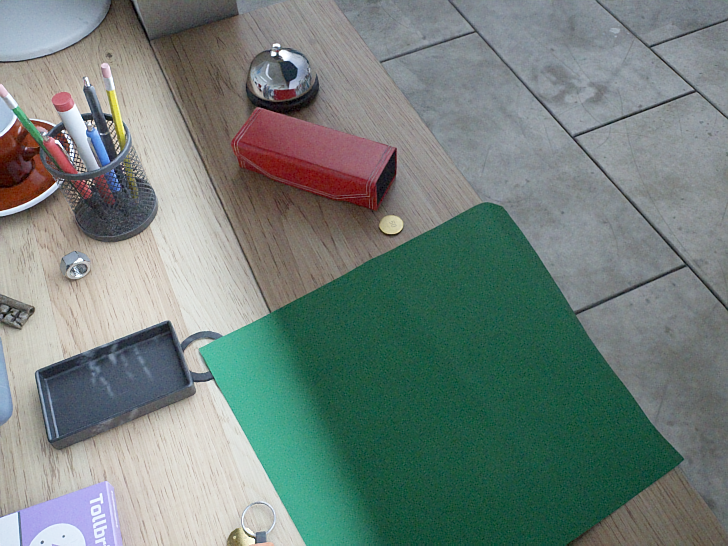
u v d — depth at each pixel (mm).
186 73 837
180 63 848
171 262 677
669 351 1608
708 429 1498
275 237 690
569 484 540
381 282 652
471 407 580
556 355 604
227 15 903
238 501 543
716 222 1818
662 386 1558
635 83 2134
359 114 787
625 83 2135
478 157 1977
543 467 546
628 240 1794
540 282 650
